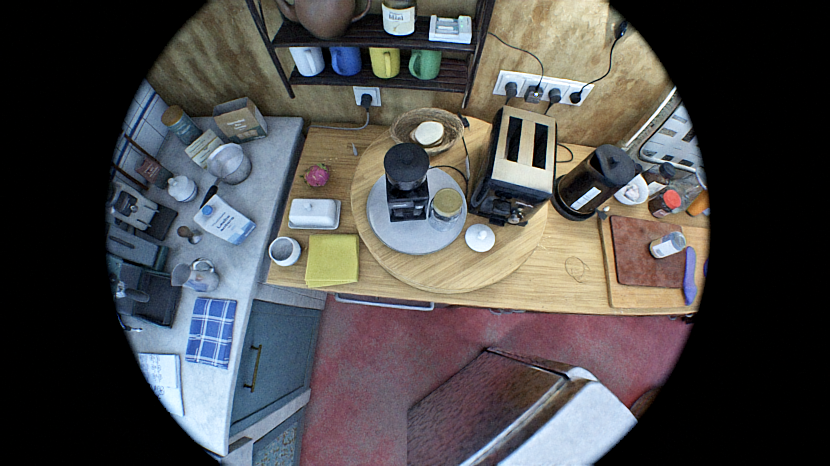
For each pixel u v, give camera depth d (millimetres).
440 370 1493
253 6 482
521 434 611
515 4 558
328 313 1606
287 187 1026
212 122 1010
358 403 1429
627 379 1439
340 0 495
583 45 621
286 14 542
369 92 861
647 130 747
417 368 1498
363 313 1607
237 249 820
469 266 708
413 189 634
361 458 1323
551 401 657
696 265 794
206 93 905
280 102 946
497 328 1573
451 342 1548
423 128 814
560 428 580
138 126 826
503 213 605
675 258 794
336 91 882
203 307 740
